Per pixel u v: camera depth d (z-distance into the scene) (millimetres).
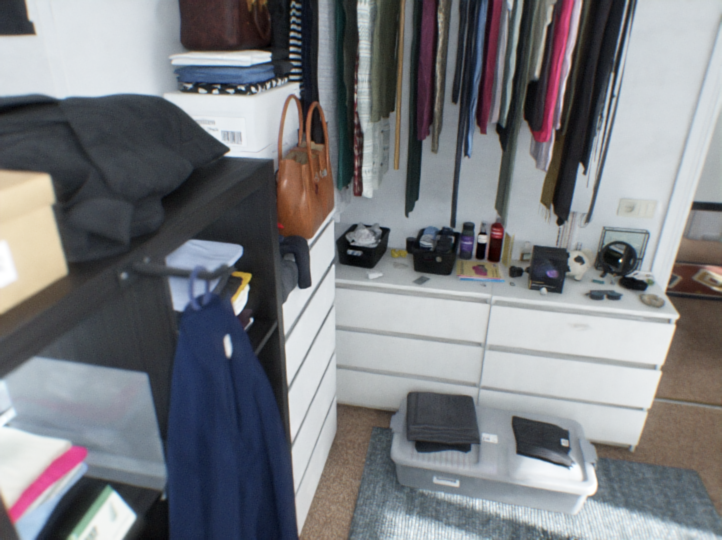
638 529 1966
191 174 989
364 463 2256
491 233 2371
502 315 2155
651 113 2095
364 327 2333
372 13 1735
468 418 2142
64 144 722
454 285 2207
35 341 518
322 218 1706
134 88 1365
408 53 2190
